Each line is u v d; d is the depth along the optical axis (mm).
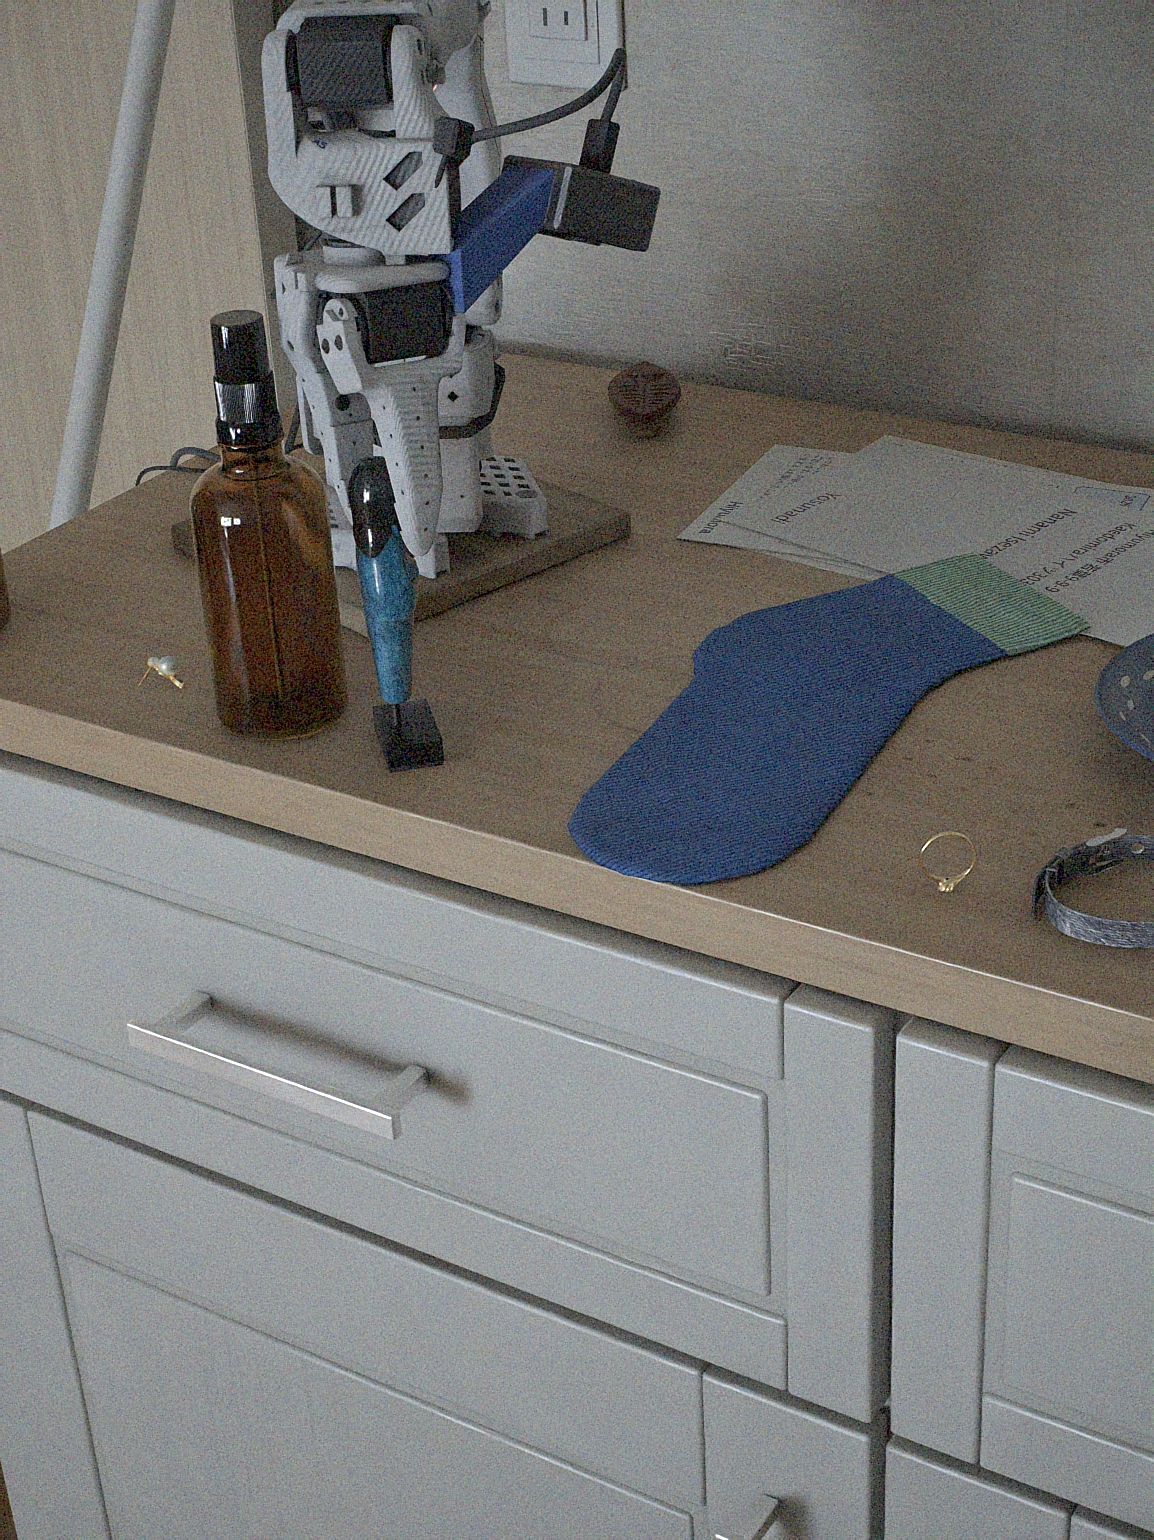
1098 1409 806
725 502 1110
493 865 860
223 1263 1043
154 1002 991
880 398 1232
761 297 1245
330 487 1076
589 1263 914
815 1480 896
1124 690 891
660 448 1178
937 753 890
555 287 1312
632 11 1214
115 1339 1116
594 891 839
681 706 926
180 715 950
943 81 1141
